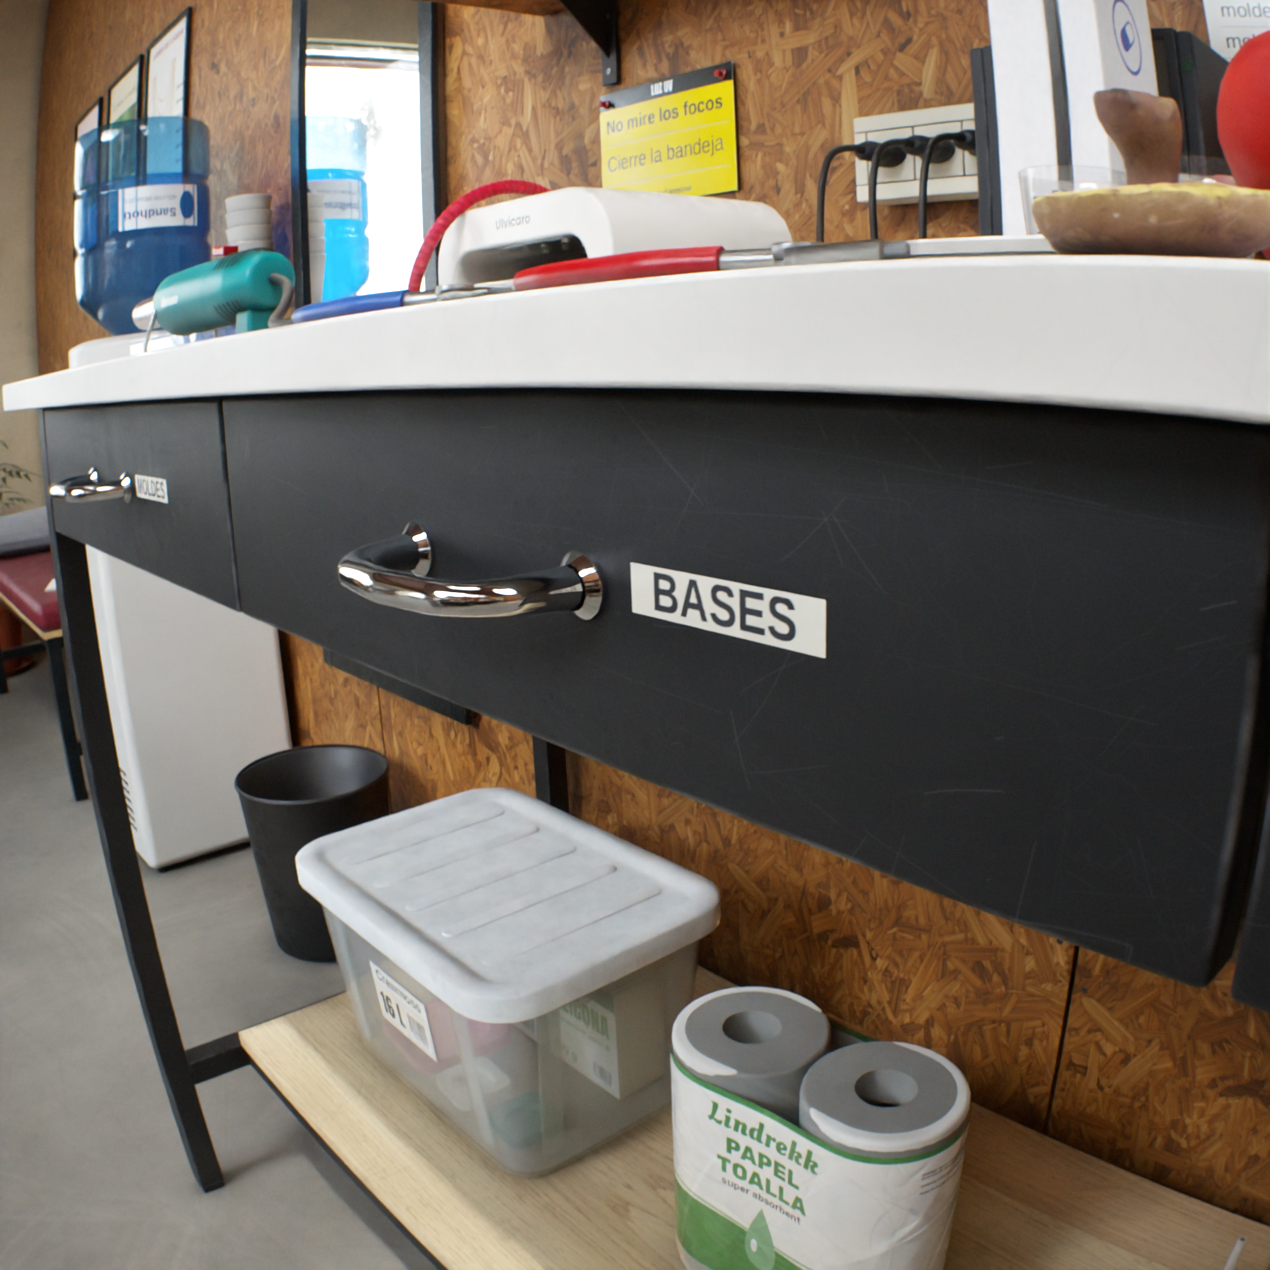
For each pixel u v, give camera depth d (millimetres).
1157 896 208
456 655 395
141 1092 1304
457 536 379
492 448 353
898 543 242
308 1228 1086
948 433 226
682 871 1017
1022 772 229
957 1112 655
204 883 1905
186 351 474
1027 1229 808
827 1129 654
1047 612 217
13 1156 1135
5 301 3385
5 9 3029
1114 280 161
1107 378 166
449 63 1318
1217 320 149
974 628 231
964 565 230
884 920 1062
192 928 1744
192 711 1920
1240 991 195
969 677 235
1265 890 189
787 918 1167
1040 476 212
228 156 1907
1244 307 145
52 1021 1445
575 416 318
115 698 1843
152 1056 1386
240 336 422
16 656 3097
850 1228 658
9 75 3140
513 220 808
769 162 976
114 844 1008
